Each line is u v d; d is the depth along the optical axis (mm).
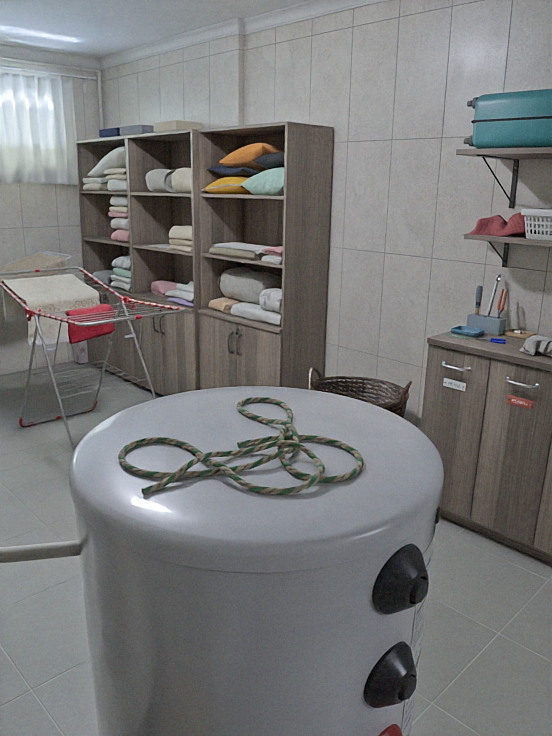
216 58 3942
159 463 892
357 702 819
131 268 4480
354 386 3404
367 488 830
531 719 1784
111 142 4634
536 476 2472
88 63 4872
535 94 2239
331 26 3295
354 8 3166
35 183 4814
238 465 869
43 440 3717
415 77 2991
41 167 4693
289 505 782
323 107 3445
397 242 3260
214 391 1215
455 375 2663
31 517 2851
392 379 3460
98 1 3327
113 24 3816
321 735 807
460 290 3041
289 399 1173
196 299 3979
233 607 726
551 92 2198
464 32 2763
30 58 4556
